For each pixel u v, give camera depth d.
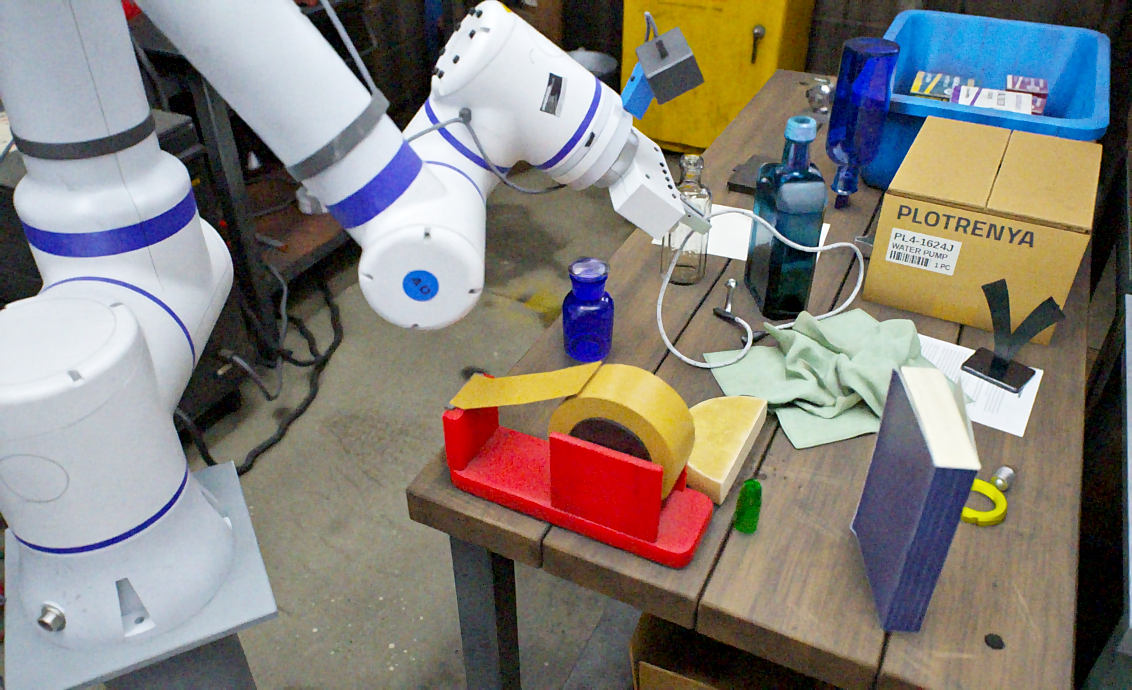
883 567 0.712
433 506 0.835
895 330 0.999
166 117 1.827
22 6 0.717
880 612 0.715
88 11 0.745
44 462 0.725
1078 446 0.881
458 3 2.791
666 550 0.753
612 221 3.087
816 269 1.155
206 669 0.952
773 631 0.714
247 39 0.623
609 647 1.474
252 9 0.620
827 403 0.925
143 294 0.843
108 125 0.794
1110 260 2.846
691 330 1.047
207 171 3.044
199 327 0.905
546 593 1.812
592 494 0.758
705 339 1.032
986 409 0.927
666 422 0.714
